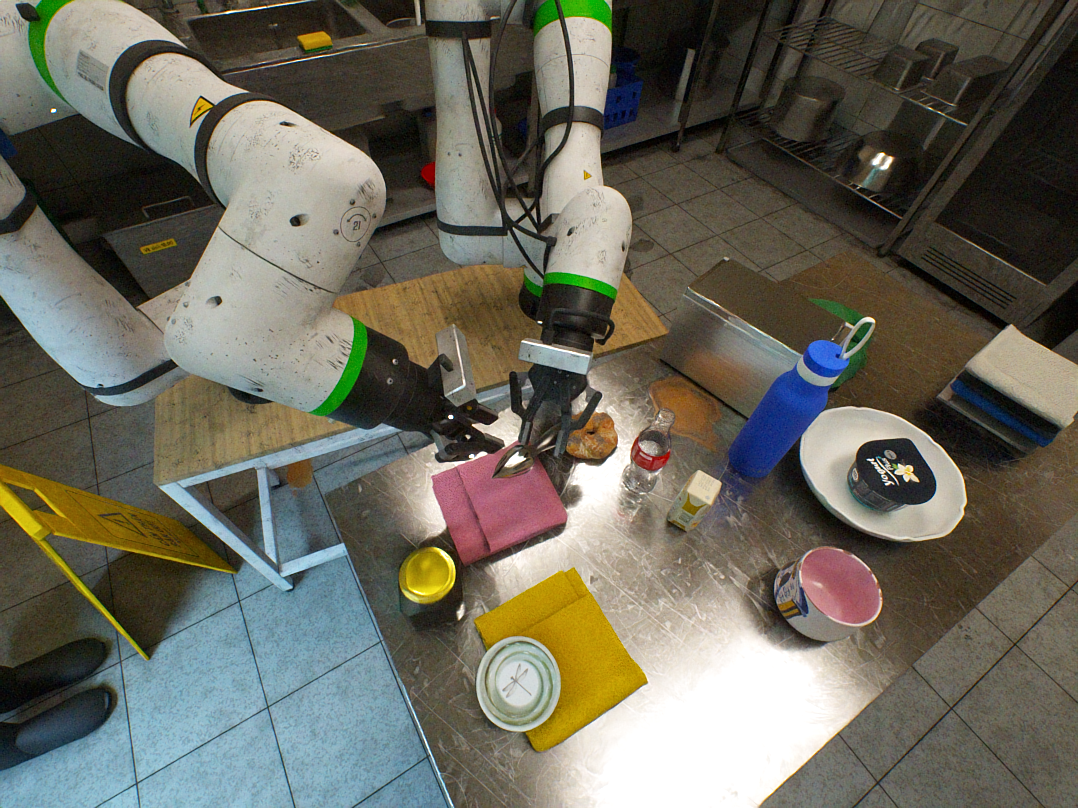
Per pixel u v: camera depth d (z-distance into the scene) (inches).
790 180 110.41
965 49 88.55
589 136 30.96
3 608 55.28
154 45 18.11
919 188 102.86
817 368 23.90
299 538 60.70
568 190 30.74
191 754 48.06
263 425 38.70
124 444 67.72
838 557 25.57
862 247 97.10
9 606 55.42
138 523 51.20
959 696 52.50
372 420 20.01
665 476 31.05
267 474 60.08
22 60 20.10
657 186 107.95
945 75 80.05
